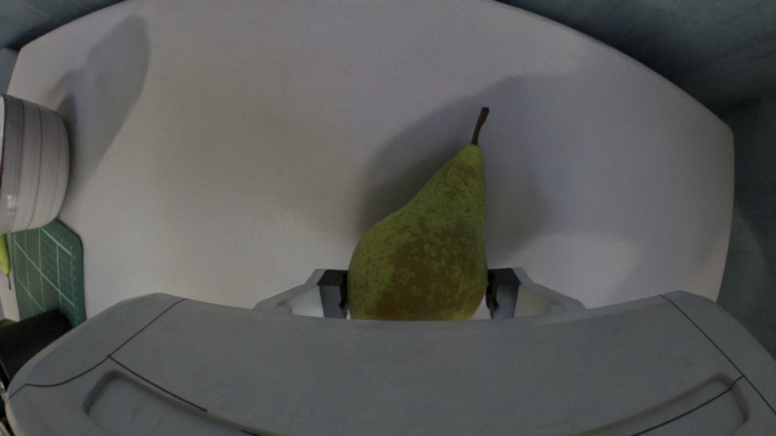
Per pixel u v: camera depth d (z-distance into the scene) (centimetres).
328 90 14.6
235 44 14.5
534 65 14.6
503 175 14.8
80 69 14.4
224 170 14.7
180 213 14.7
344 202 14.8
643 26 16.9
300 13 14.5
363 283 9.8
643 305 5.9
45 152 10.8
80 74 14.4
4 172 7.0
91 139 14.6
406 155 14.7
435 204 11.2
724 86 16.5
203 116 14.6
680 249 14.9
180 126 14.6
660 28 15.8
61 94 14.4
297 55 14.6
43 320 11.8
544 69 14.7
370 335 6.4
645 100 14.7
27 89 14.3
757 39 7.7
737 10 7.5
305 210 14.8
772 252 11.4
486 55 14.6
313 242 14.8
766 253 12.3
